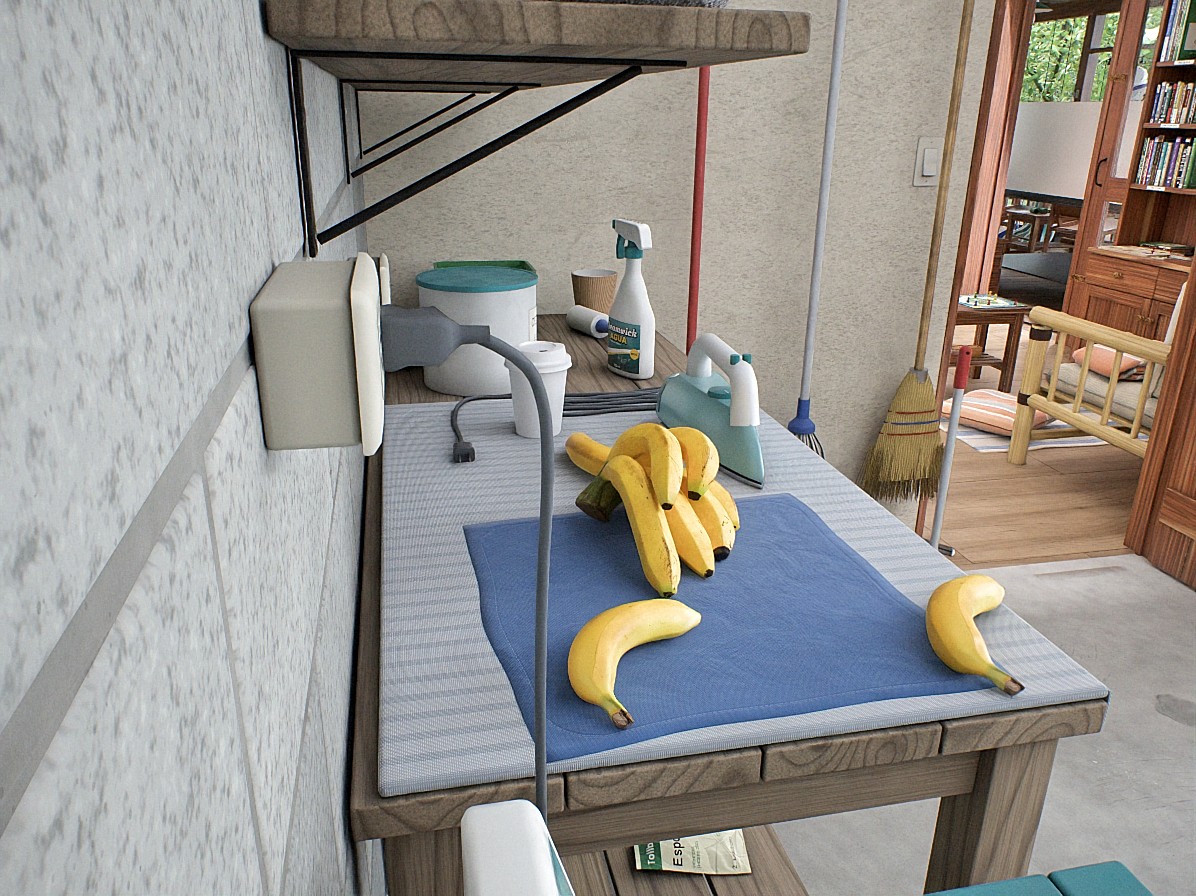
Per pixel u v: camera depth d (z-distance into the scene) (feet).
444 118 6.363
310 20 1.508
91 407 0.570
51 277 0.518
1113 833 5.748
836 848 5.596
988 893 1.958
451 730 2.196
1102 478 11.425
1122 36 16.070
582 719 2.241
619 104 6.585
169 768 0.686
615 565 3.003
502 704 2.295
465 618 2.680
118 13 0.682
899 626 2.671
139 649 0.632
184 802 0.723
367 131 6.285
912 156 7.208
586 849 2.344
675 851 4.272
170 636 0.712
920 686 2.391
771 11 1.666
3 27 0.473
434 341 1.406
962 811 2.642
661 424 4.311
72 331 0.546
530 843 1.524
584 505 3.207
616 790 2.137
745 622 2.679
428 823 2.052
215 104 1.043
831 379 7.746
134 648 0.621
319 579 1.839
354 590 2.854
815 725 2.236
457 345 1.449
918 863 5.494
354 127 5.330
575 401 4.649
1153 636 7.948
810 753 2.229
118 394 0.625
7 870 0.418
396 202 2.002
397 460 3.873
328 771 1.827
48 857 0.462
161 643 0.686
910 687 2.387
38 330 0.495
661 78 6.586
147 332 0.706
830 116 6.705
